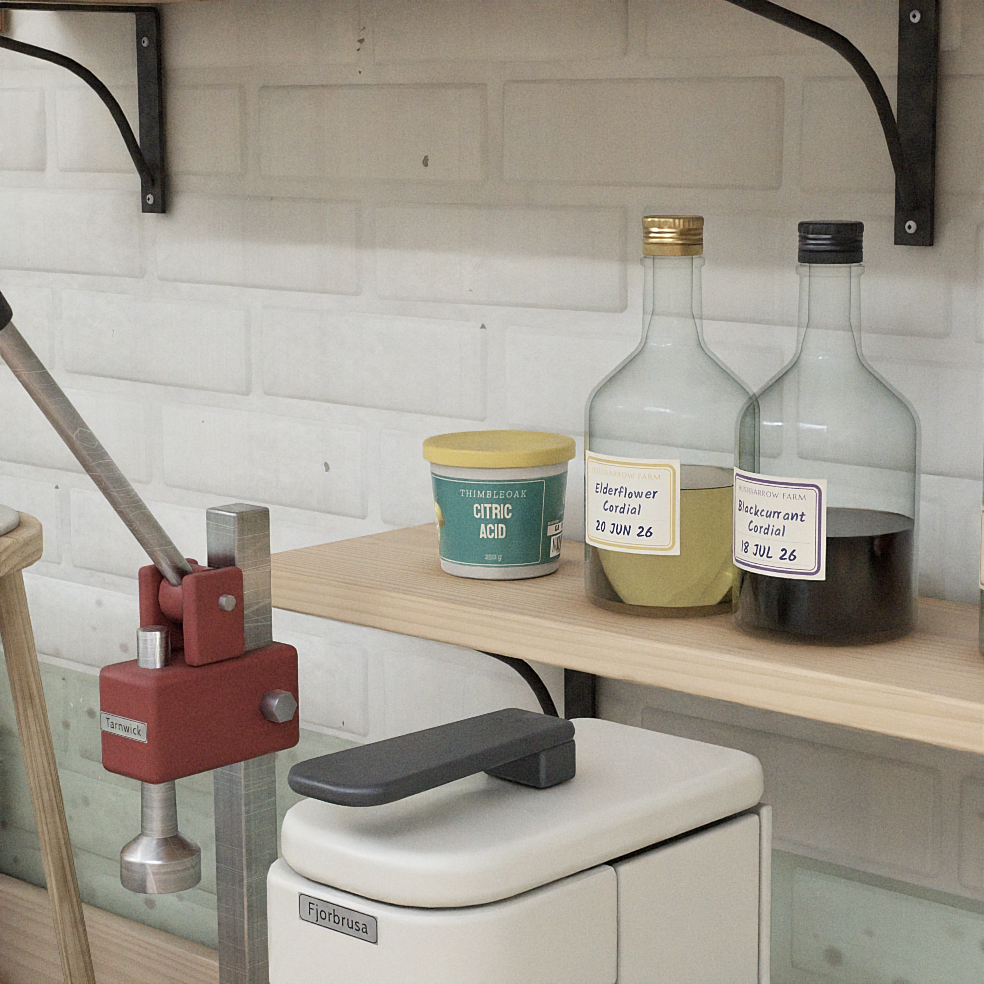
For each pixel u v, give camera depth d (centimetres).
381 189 154.0
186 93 165.5
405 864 100.2
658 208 138.5
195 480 170.2
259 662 129.8
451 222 149.8
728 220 134.9
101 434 177.0
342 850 102.2
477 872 100.2
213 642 127.2
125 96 170.1
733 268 135.1
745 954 115.0
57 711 185.3
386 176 153.2
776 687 113.4
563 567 137.1
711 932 112.7
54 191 177.3
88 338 176.6
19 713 166.8
